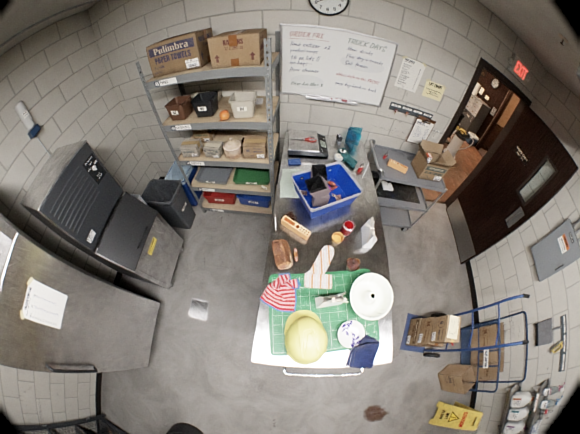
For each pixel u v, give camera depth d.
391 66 1.078
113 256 1.042
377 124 1.572
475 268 1.674
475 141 3.484
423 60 0.955
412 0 0.586
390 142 1.707
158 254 1.498
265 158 1.586
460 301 1.619
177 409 1.064
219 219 2.279
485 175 1.550
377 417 1.032
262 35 0.844
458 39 0.672
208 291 1.808
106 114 1.336
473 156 3.335
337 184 1.409
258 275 1.921
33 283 0.358
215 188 1.901
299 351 0.701
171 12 0.808
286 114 1.638
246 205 2.260
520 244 0.993
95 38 0.766
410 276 1.871
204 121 1.257
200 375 1.323
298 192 1.265
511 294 0.975
